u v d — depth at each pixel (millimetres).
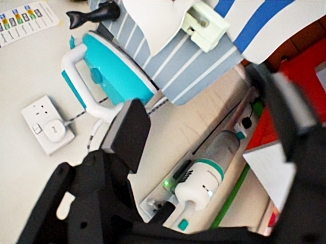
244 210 634
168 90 364
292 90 55
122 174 76
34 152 380
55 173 67
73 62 366
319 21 565
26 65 435
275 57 852
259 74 931
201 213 541
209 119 711
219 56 247
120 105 379
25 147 372
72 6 596
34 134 367
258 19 176
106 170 62
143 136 96
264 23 174
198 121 678
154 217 401
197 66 285
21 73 421
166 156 558
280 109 59
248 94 839
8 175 326
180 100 357
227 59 242
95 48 386
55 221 57
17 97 397
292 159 53
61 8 566
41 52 472
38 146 390
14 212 303
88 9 629
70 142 436
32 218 54
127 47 368
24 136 378
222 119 752
